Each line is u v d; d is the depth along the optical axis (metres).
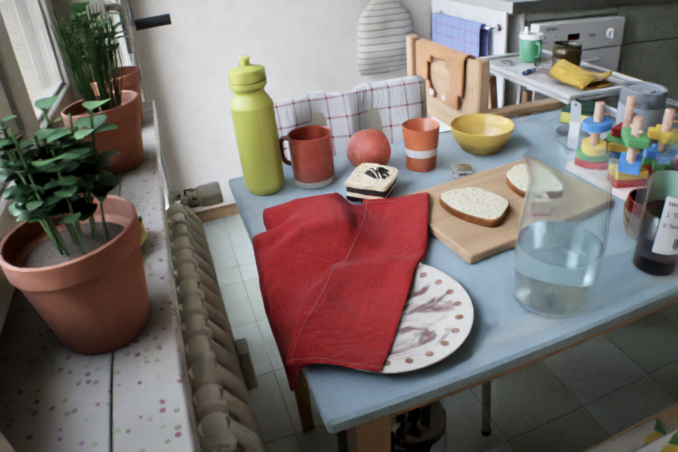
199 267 0.834
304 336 0.570
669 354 1.425
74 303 0.383
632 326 1.545
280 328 0.643
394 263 0.671
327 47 2.164
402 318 0.601
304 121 1.112
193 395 0.609
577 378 1.398
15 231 0.414
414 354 0.542
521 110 1.212
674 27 2.002
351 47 2.198
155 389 0.389
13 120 0.544
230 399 0.575
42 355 0.429
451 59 1.216
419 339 0.569
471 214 0.744
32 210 0.381
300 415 1.298
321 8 2.071
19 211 0.374
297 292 0.663
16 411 0.374
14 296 0.509
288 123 1.086
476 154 0.989
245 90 0.812
